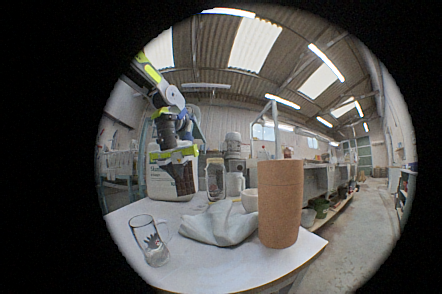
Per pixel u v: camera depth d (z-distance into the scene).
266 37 1.135
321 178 1.067
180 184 0.244
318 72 2.141
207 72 2.105
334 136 7.126
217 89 2.958
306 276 0.384
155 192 0.238
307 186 1.043
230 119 3.637
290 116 4.961
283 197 0.118
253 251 0.112
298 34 0.838
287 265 0.077
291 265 0.076
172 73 1.532
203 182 0.506
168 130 0.167
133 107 1.252
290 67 2.198
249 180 0.773
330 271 0.330
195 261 0.072
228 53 1.585
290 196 0.118
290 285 0.092
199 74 2.084
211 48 1.275
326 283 0.225
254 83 2.945
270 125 1.398
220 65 1.966
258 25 0.727
